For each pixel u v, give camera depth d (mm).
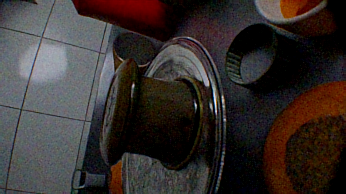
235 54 169
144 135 166
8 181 488
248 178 138
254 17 166
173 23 345
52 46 584
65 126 570
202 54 183
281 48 118
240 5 187
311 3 89
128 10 318
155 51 420
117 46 430
